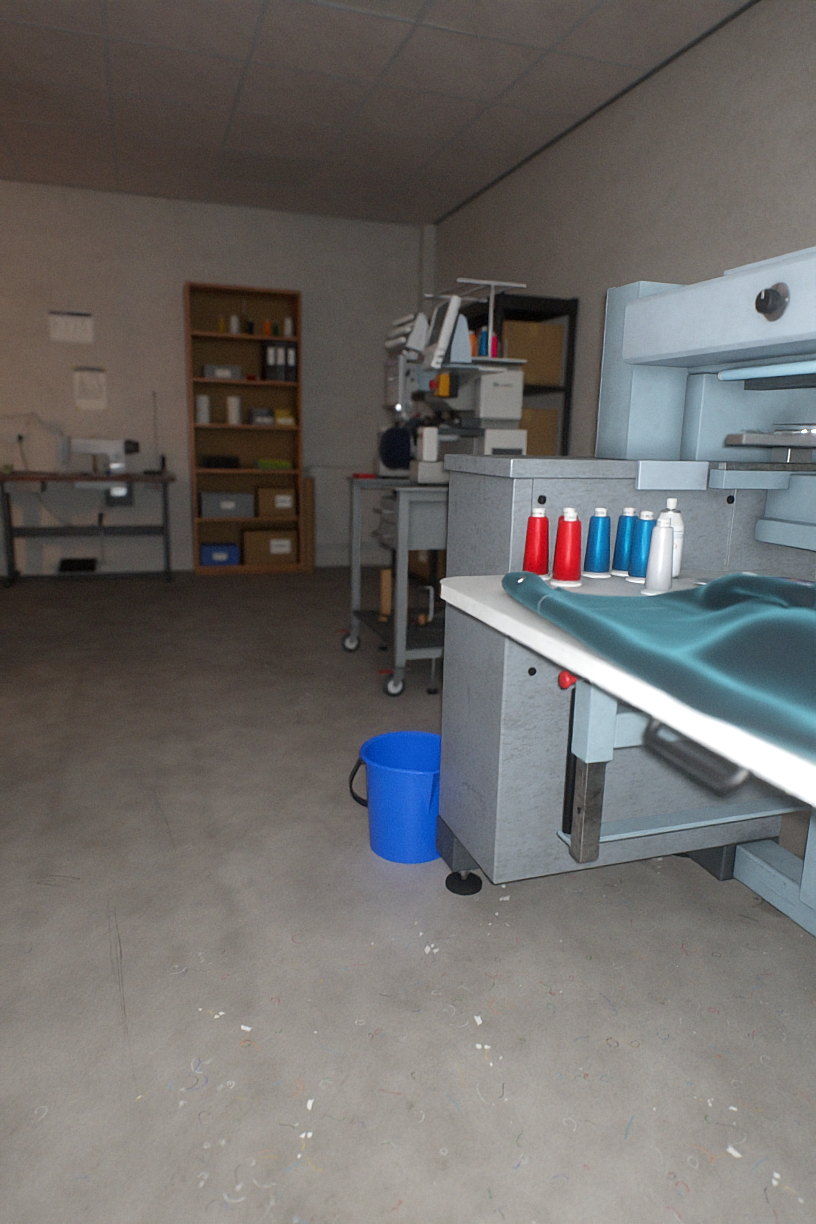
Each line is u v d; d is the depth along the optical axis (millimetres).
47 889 1888
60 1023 1463
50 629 4339
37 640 4107
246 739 2845
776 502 1635
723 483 1551
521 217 4917
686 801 1767
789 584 977
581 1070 1383
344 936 1738
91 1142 1220
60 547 5994
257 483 6343
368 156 4783
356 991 1567
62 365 5743
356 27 3279
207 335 5751
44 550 5963
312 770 2595
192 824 2218
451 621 1805
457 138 4461
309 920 1792
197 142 4622
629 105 3820
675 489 1574
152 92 3956
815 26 2781
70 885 1907
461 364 3086
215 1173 1174
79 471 5926
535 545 1421
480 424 3269
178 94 3972
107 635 4242
